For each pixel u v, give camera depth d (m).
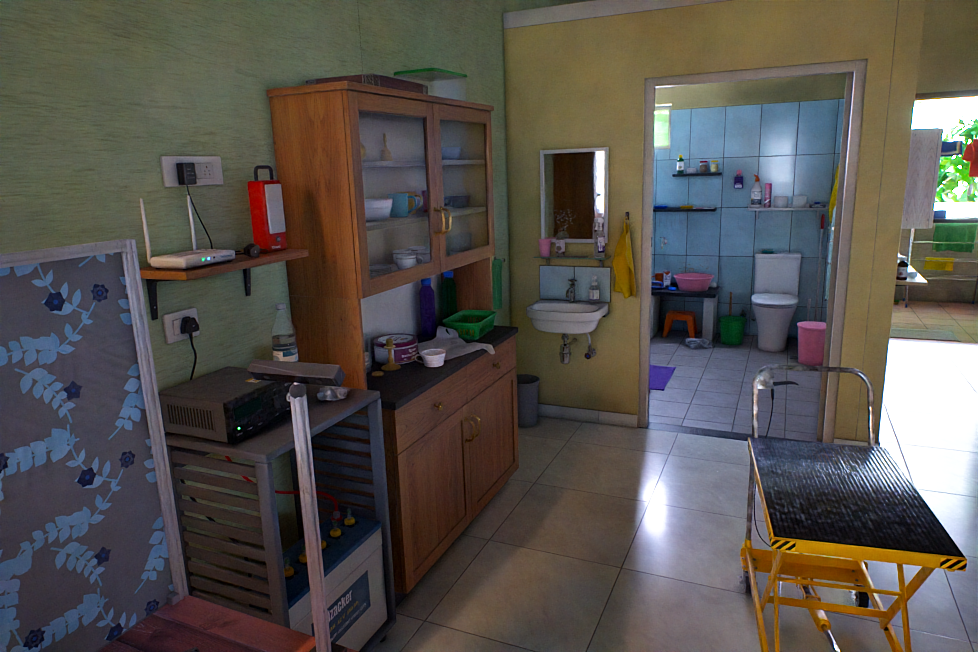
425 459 2.625
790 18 3.444
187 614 1.388
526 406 4.294
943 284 7.474
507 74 4.115
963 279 7.074
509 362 3.353
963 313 6.953
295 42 2.405
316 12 2.498
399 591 2.553
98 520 1.271
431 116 2.685
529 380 4.444
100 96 1.746
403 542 2.493
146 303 1.910
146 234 1.832
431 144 2.699
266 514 1.798
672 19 3.670
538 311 3.995
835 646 2.046
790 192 5.985
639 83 3.813
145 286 1.904
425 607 2.590
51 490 1.185
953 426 4.113
